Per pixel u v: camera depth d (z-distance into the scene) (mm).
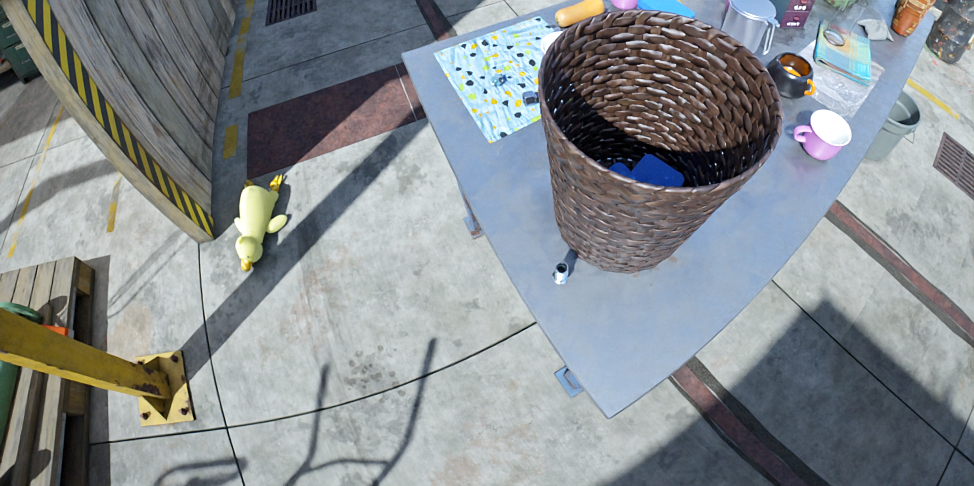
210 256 954
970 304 776
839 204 1350
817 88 791
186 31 1398
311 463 467
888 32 961
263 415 545
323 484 418
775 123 343
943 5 2959
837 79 817
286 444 491
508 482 560
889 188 1380
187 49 1372
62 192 791
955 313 774
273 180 1296
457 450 632
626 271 459
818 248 1194
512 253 490
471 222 1270
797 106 746
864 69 829
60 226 654
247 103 1644
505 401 789
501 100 741
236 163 1342
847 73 817
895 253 1101
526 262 480
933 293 891
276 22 2245
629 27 497
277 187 1278
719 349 922
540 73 382
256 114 1593
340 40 2146
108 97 673
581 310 424
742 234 514
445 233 1264
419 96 736
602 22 479
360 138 1578
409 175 1457
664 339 388
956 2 2048
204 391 514
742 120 431
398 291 1053
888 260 1081
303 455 481
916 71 2098
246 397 572
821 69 848
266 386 637
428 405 744
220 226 1074
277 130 1538
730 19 870
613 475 588
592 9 949
